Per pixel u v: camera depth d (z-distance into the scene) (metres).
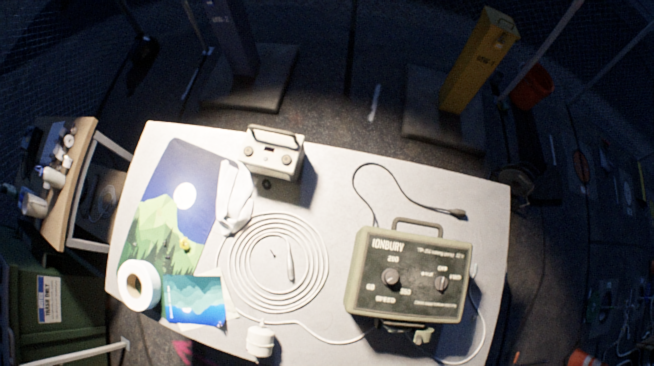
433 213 0.712
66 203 0.713
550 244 1.412
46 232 0.665
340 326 0.631
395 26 1.897
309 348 0.614
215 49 1.830
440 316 0.507
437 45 1.849
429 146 1.594
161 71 1.791
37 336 0.472
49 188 0.714
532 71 1.527
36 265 0.645
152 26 2.004
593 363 0.809
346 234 0.697
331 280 0.665
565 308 1.264
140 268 0.605
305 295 0.654
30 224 0.875
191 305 0.635
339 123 1.630
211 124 1.634
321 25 1.885
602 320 1.181
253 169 0.702
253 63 1.565
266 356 0.554
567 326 1.216
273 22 1.904
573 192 1.518
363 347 0.615
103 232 1.256
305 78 1.727
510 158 1.583
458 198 0.724
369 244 0.552
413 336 0.620
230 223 0.680
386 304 0.518
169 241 0.682
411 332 0.564
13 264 0.427
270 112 1.632
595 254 1.363
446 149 1.591
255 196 0.723
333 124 1.628
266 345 0.559
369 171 0.744
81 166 0.806
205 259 0.674
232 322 0.628
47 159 0.764
